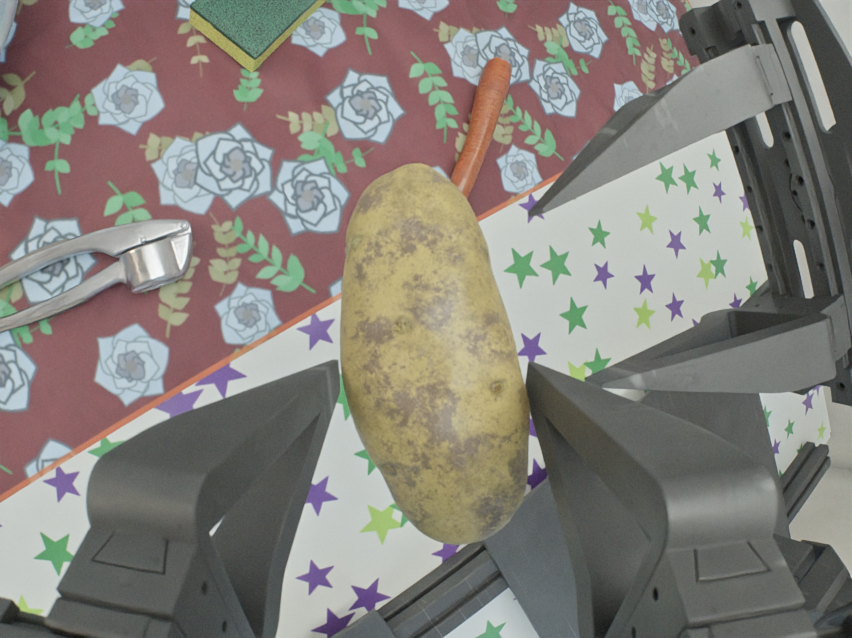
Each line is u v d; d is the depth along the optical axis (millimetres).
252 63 377
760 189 169
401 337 123
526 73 495
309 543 412
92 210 348
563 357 509
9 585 314
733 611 58
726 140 621
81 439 344
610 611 94
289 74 406
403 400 124
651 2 573
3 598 58
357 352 129
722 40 160
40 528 327
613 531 104
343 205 424
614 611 94
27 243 328
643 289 552
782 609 58
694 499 69
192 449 80
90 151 346
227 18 354
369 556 432
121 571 63
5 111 317
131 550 67
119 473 71
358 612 427
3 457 318
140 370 363
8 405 321
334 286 421
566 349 511
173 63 369
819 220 147
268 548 101
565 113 513
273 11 368
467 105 469
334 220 421
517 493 129
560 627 456
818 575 368
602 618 94
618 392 538
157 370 368
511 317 486
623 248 541
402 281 124
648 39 567
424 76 452
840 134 143
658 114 130
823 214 146
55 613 57
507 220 485
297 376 125
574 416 107
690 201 586
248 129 394
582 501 110
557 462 118
